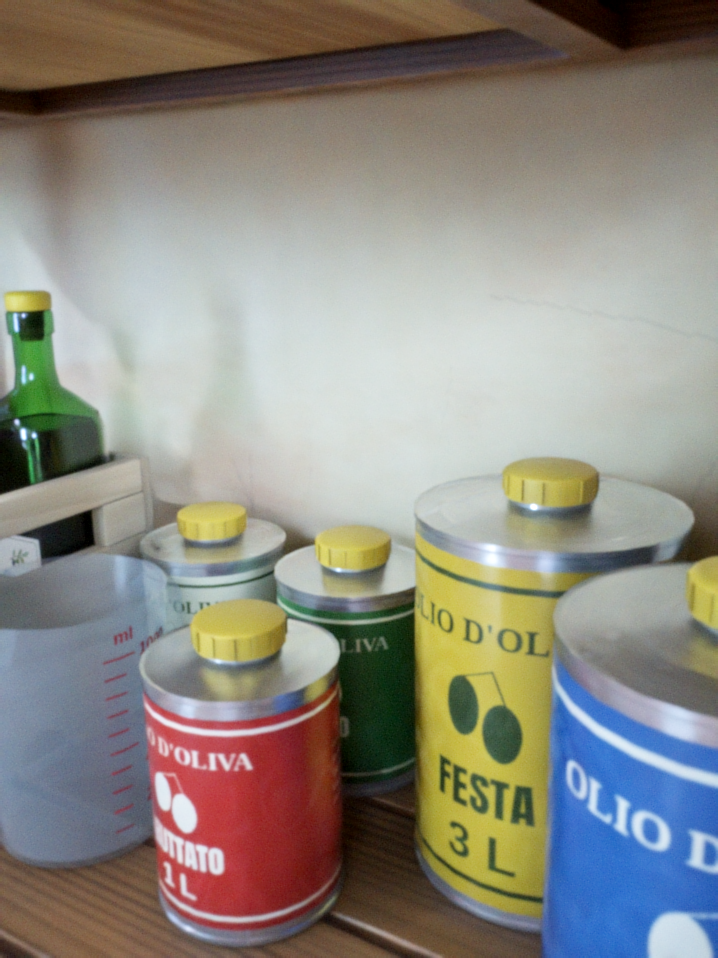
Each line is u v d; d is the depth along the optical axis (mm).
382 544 572
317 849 466
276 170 659
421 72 527
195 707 428
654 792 289
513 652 429
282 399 705
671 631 326
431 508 480
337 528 598
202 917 460
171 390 762
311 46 521
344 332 662
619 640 323
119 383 792
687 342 540
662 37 458
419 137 597
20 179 796
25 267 819
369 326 650
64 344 816
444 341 622
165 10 433
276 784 441
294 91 579
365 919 477
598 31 431
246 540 639
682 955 296
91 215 763
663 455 563
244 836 444
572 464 475
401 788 587
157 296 746
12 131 787
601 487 511
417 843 523
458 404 628
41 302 609
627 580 378
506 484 468
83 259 779
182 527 630
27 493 575
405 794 581
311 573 578
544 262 574
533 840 452
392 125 605
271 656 460
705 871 285
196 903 459
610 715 298
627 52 470
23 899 496
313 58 560
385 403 658
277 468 723
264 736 432
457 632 446
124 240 750
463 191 590
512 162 569
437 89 583
